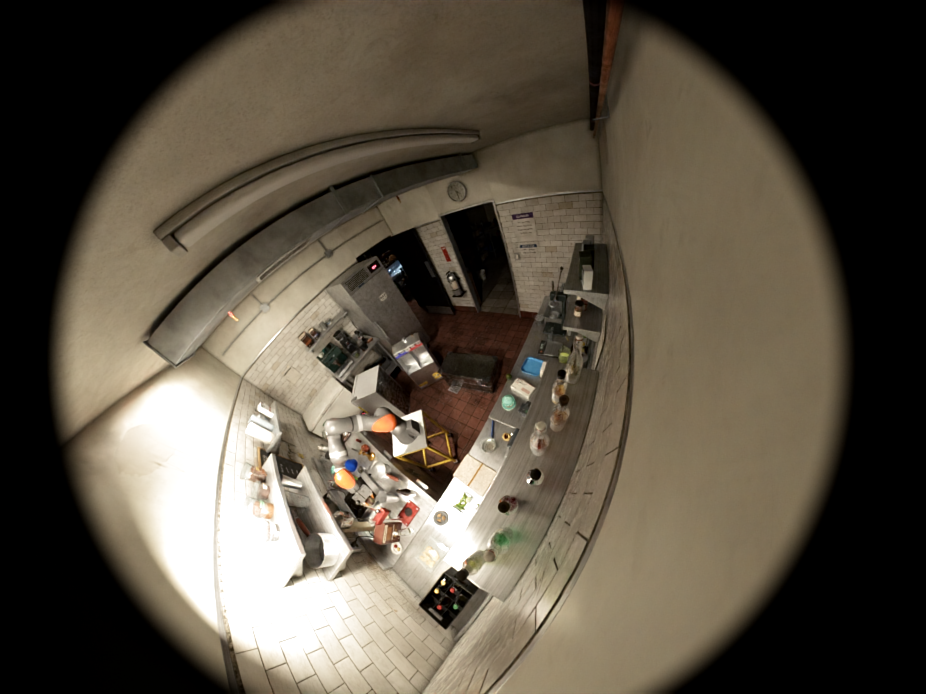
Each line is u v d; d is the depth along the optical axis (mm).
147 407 373
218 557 260
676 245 122
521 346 2920
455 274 3370
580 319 1149
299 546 468
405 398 2943
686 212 90
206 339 1388
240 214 377
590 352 1388
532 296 2845
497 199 1892
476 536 522
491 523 538
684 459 76
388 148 537
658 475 100
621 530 111
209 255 402
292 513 819
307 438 2087
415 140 578
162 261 194
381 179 962
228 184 213
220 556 269
